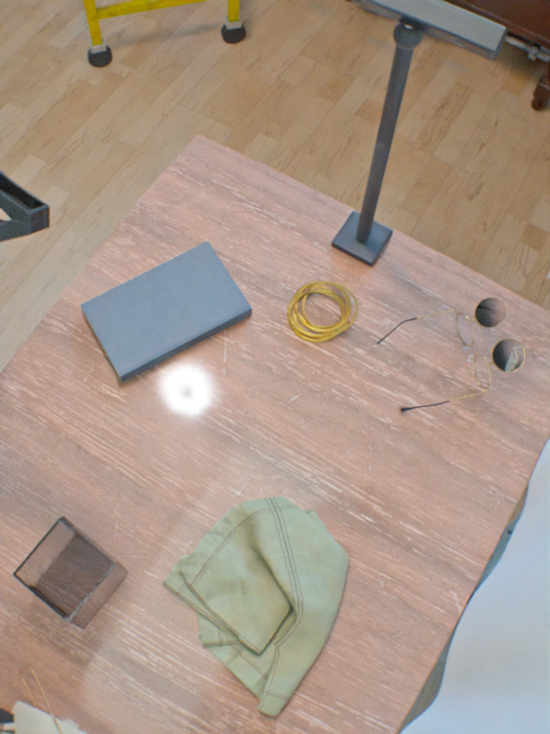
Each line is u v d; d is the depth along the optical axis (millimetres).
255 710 771
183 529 848
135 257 987
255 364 930
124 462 877
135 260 985
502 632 629
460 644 759
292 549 811
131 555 835
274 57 2108
